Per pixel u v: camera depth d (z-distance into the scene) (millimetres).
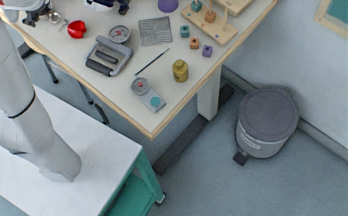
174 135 1879
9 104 660
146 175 1250
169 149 1804
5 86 630
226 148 1832
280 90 1640
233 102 1933
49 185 1031
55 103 1137
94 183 1025
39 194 1023
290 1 1258
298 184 1736
